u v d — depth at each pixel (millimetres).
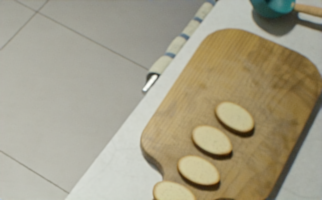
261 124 790
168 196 728
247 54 850
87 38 2105
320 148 792
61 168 1842
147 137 782
